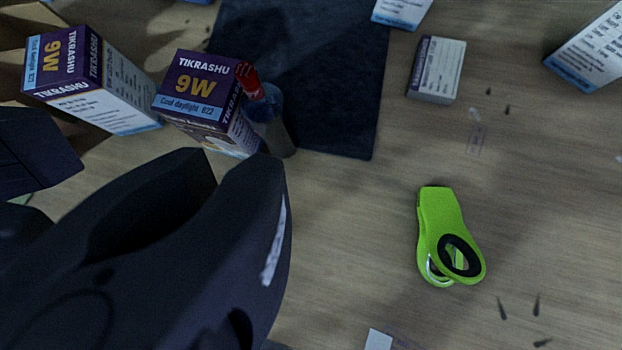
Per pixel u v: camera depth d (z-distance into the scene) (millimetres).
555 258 262
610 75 274
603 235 263
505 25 336
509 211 277
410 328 258
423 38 322
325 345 261
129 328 64
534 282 258
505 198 281
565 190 278
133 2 408
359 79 331
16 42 330
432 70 309
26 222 131
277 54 353
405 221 285
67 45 242
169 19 392
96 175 335
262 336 122
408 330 258
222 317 83
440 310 259
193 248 81
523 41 328
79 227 90
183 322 66
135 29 393
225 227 87
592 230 266
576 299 251
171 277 74
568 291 254
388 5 318
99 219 93
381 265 275
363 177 302
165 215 125
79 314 68
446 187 276
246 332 115
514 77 316
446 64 310
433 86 304
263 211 96
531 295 256
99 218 93
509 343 247
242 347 119
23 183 199
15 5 303
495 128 302
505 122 303
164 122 346
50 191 335
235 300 88
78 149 347
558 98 305
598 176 278
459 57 311
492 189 285
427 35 323
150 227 118
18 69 312
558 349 242
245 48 360
